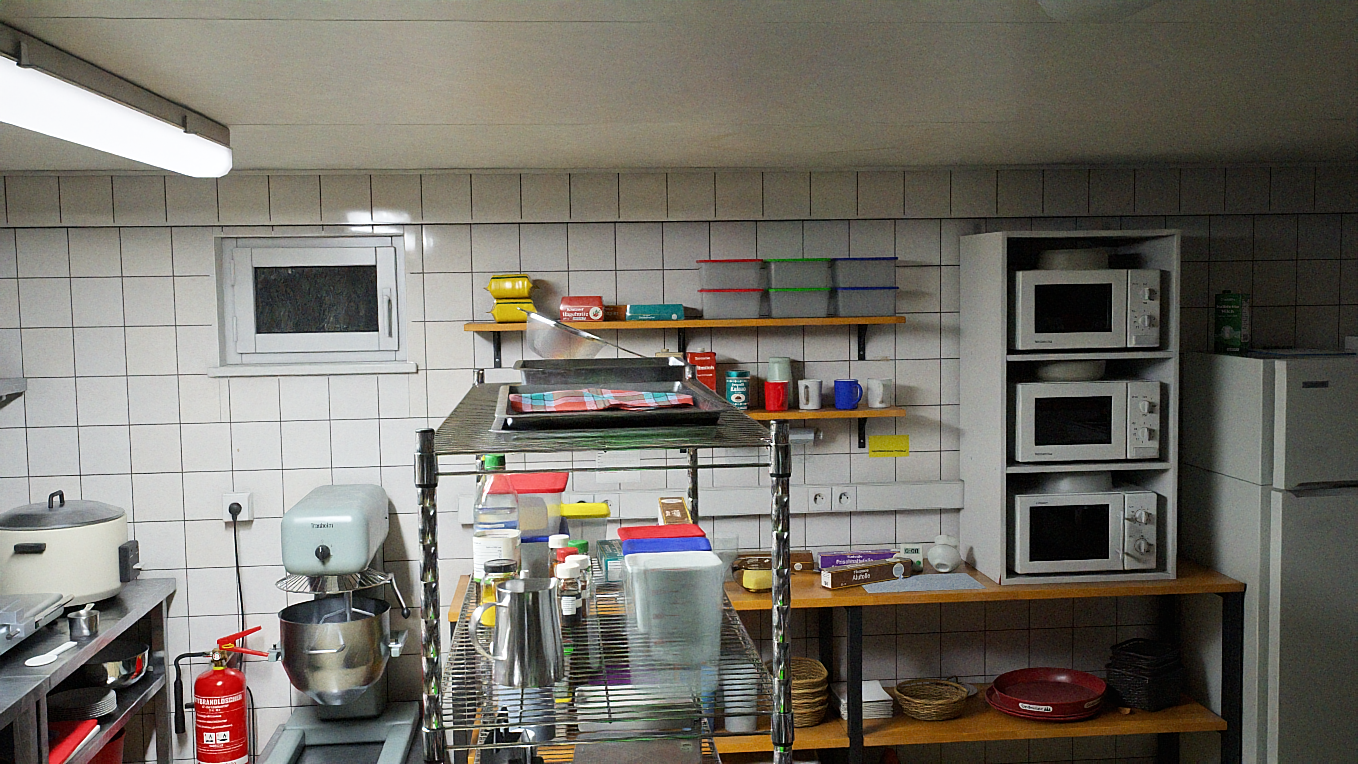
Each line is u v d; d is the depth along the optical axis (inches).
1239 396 161.99
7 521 149.43
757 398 173.59
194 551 168.14
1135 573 163.77
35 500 165.80
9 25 71.71
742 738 158.56
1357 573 156.19
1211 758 171.31
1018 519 161.04
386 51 80.78
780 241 172.28
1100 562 162.39
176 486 167.30
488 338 169.62
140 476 166.79
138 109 92.03
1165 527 164.59
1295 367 152.23
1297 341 180.09
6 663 130.58
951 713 163.96
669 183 167.18
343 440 168.85
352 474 169.27
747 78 93.65
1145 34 79.14
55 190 160.20
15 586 148.32
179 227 164.93
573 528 172.64
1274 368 156.85
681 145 139.60
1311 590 155.20
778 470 68.25
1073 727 160.96
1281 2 70.55
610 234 170.09
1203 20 75.11
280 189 162.69
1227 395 164.86
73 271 164.13
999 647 179.39
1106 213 172.93
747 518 174.68
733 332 172.60
